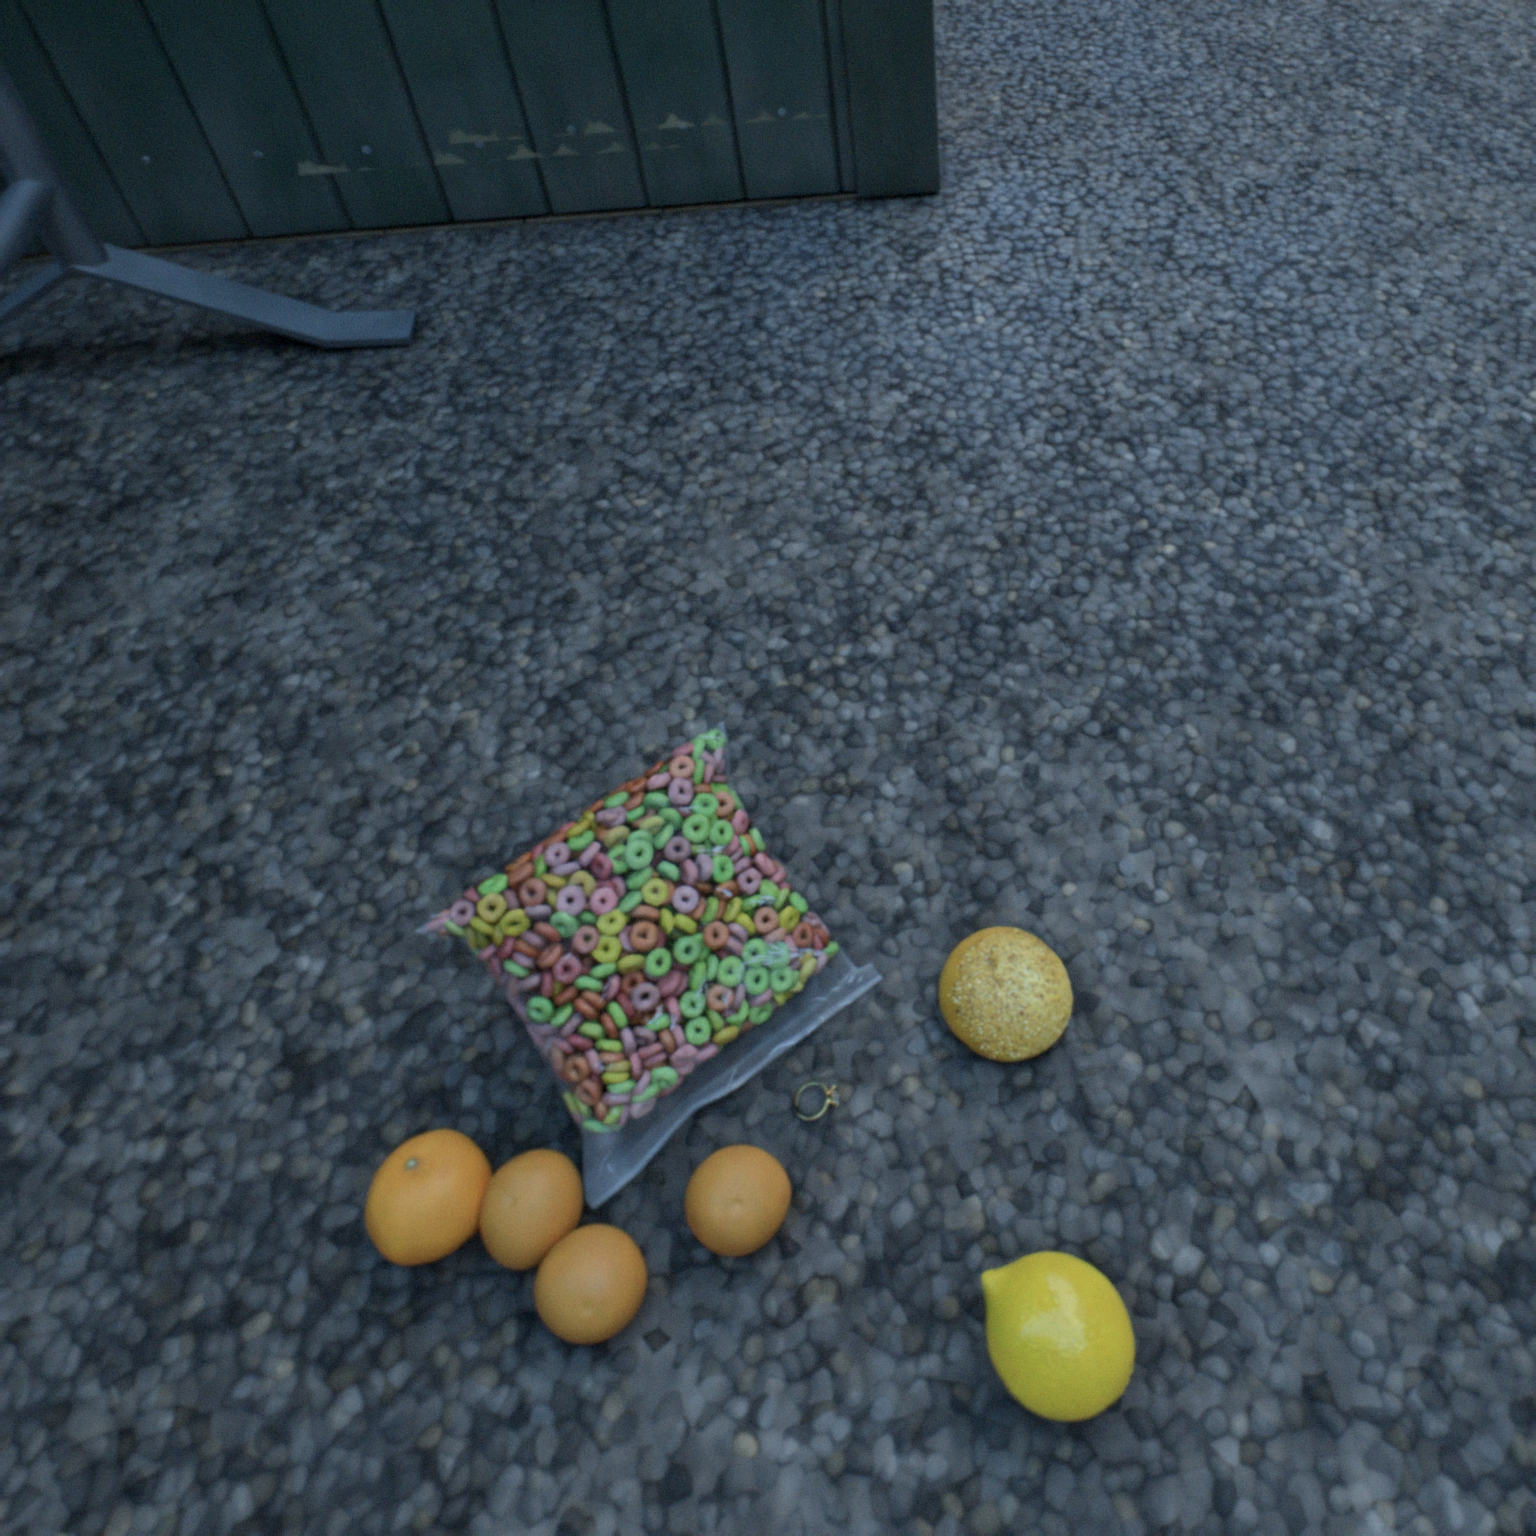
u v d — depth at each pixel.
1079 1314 0.605
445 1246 0.655
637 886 0.701
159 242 1.296
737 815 0.743
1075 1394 0.595
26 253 1.287
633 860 0.703
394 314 1.212
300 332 1.173
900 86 1.270
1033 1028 0.732
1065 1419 0.604
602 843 0.713
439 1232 0.651
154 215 1.276
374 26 1.175
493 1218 0.651
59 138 1.212
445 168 1.279
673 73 1.239
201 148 1.234
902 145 1.315
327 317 1.201
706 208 1.347
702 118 1.275
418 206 1.304
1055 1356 0.596
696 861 0.721
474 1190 0.665
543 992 0.678
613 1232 0.652
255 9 1.152
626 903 0.697
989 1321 0.618
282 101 1.213
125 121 1.207
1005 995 0.737
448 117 1.243
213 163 1.249
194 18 1.151
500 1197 0.654
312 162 1.258
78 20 1.140
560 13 1.188
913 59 1.252
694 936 0.710
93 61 1.166
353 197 1.289
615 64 1.230
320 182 1.273
